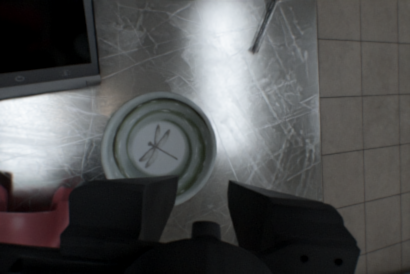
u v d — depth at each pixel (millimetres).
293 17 306
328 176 1521
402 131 1726
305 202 115
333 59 1506
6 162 215
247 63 288
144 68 250
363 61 1587
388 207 1703
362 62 1584
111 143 225
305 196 321
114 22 239
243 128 289
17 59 173
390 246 1722
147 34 250
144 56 250
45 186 225
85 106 233
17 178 217
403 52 1705
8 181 215
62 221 201
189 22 264
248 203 142
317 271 103
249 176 293
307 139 319
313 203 115
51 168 226
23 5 143
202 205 275
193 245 87
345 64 1538
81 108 232
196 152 259
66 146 229
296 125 313
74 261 107
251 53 289
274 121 302
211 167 251
